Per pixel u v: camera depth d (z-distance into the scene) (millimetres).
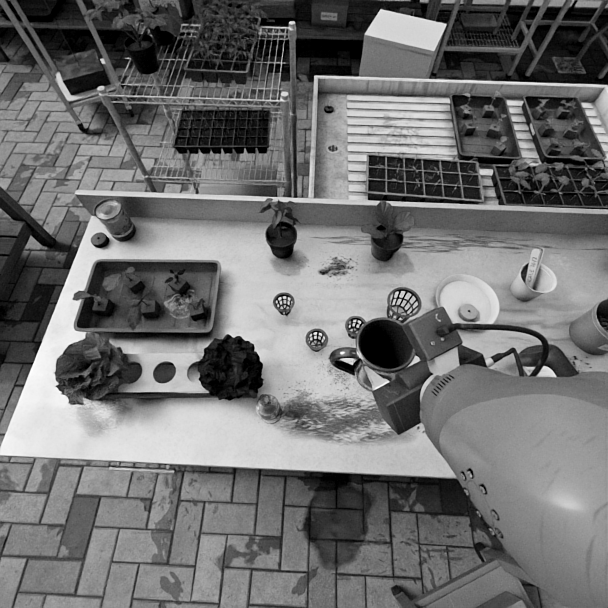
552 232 1134
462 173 1362
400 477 1580
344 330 988
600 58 3005
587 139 1497
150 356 866
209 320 998
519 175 1289
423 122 1573
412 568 1434
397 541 1474
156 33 1334
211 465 836
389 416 417
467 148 1498
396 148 1499
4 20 2769
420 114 1597
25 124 2614
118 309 1013
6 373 1786
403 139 1524
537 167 1311
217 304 1023
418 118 1587
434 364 373
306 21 2809
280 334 982
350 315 1008
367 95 1664
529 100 1593
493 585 1234
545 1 2414
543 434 243
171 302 1023
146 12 1176
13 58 2981
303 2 2939
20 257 2095
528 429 251
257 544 1470
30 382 921
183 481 1573
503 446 255
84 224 2204
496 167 1385
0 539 1475
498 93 1529
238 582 1413
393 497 1547
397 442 859
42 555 1453
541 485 222
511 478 238
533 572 238
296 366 942
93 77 2395
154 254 1099
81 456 843
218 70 1226
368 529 1493
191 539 1477
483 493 264
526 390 283
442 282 1034
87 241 1120
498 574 1248
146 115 2661
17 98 2749
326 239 1126
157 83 1654
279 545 1468
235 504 1534
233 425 875
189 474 1584
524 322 1000
